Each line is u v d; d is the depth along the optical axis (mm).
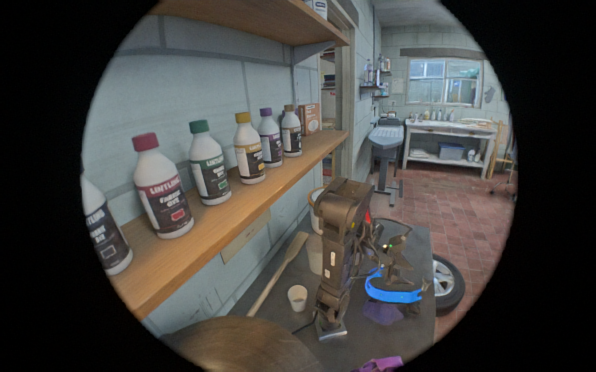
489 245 1639
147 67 299
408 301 505
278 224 786
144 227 275
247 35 501
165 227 238
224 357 210
